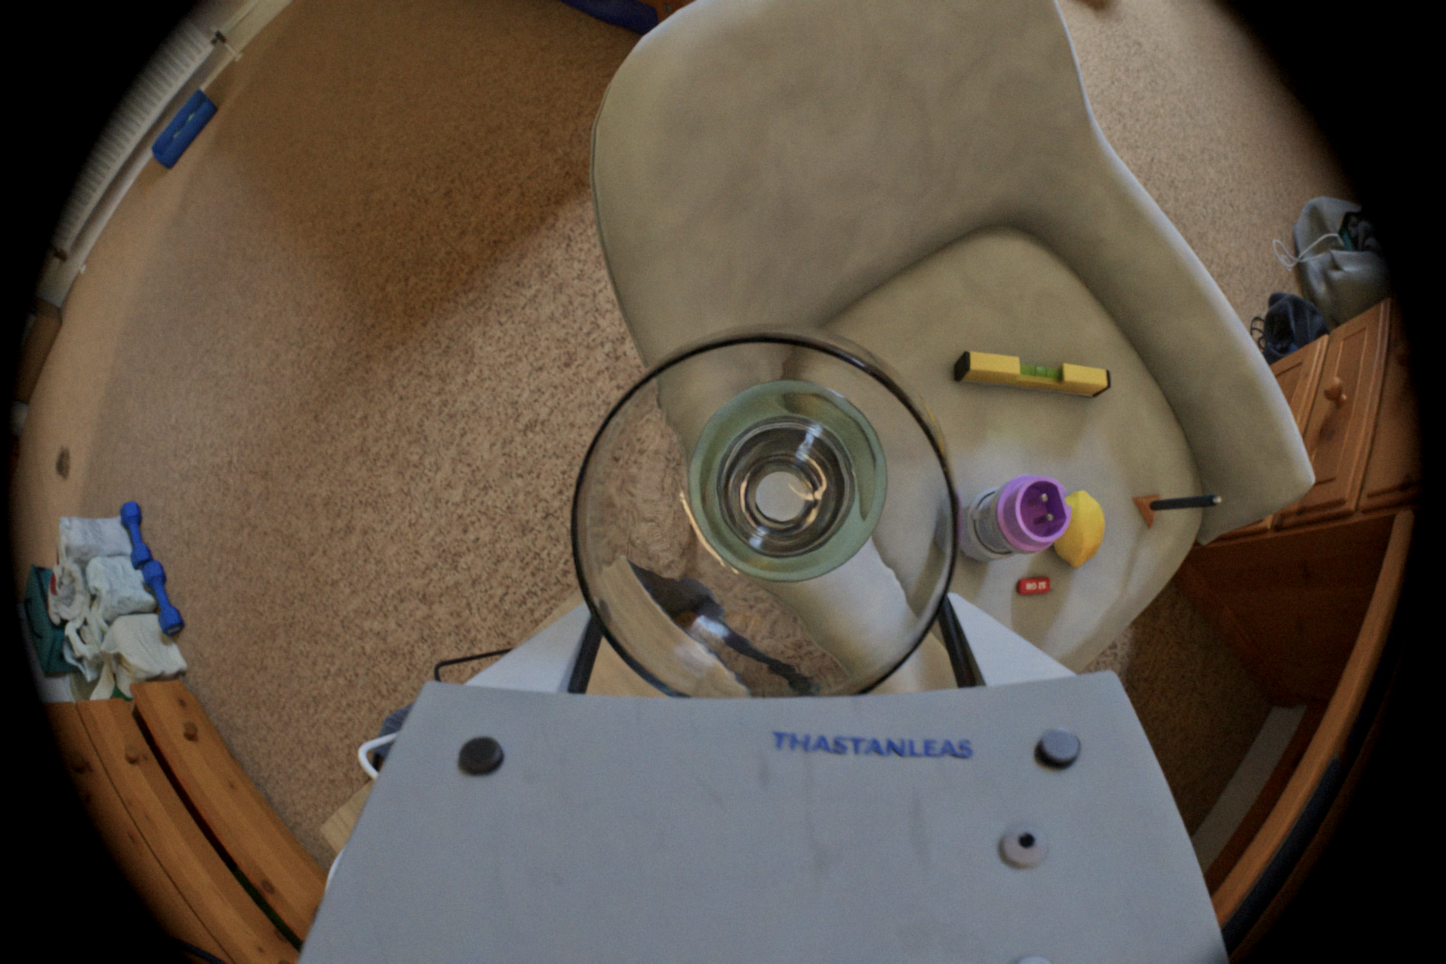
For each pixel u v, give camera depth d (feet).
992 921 0.168
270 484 3.834
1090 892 0.167
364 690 3.546
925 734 0.252
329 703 3.551
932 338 1.970
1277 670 2.730
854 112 1.347
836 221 1.657
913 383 1.951
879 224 1.777
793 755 0.250
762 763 0.247
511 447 3.700
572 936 0.177
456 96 4.242
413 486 3.720
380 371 3.871
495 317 3.847
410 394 3.820
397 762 0.246
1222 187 3.602
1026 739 0.240
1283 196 3.546
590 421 3.682
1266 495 1.538
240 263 4.223
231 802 2.956
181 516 3.894
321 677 3.583
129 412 4.157
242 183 4.419
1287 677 2.655
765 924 0.181
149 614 3.642
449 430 3.754
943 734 0.250
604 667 1.353
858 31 1.163
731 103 1.173
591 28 4.241
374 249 4.048
